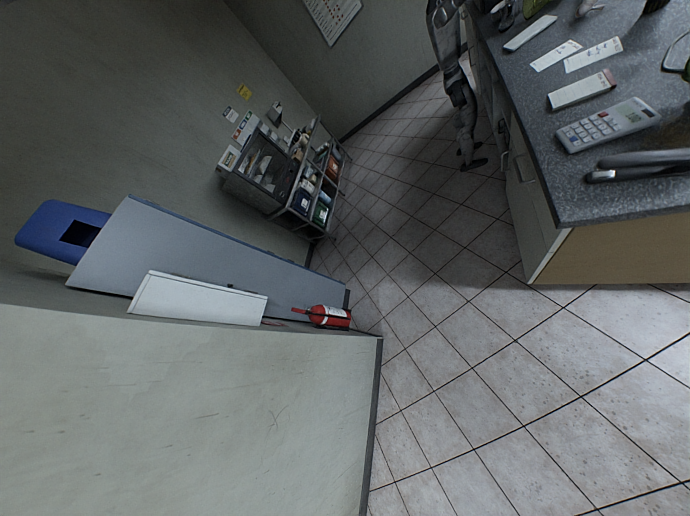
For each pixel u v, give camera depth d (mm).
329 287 1616
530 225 650
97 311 407
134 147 1312
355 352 1120
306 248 2625
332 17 1962
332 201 2507
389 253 1697
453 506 797
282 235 2325
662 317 607
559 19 545
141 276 711
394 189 1984
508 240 1080
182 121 1577
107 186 1185
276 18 2045
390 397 1208
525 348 858
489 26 776
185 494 439
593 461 594
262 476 603
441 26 777
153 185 1388
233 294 682
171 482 423
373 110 2889
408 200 1781
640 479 513
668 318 596
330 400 908
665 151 274
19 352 286
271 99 2393
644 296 656
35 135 943
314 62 2417
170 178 1480
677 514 451
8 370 274
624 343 652
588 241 424
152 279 508
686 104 297
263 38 2245
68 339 336
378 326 1485
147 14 1396
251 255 1093
